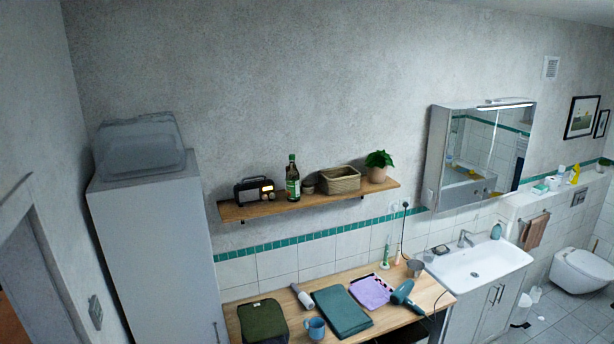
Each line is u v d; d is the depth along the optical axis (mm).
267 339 1574
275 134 1619
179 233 1246
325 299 1850
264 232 1799
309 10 1461
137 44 1265
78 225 1040
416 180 2073
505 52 1979
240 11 1360
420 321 2145
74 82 1215
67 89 1121
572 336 2437
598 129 2747
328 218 1923
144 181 1152
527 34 2000
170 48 1315
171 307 1351
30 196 704
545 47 2107
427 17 1688
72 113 1149
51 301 797
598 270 2523
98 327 998
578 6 1323
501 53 1969
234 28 1377
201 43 1352
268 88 1525
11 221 602
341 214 1948
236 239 1751
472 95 1998
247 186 1543
